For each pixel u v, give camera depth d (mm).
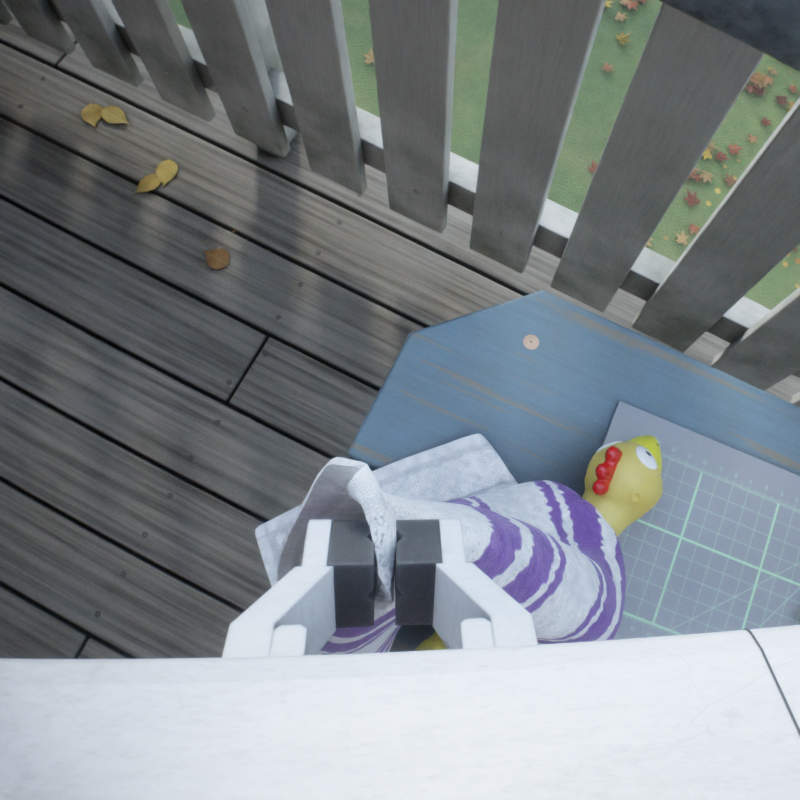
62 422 1045
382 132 966
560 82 731
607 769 104
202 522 1039
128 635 978
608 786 101
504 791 99
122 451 1048
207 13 880
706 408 443
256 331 1134
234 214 1183
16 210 1125
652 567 407
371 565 149
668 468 425
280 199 1204
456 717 108
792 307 916
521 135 841
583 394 433
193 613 1002
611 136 774
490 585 147
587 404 432
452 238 1232
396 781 98
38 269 1104
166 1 924
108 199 1156
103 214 1147
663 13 599
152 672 108
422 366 422
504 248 1119
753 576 415
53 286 1101
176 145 1202
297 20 819
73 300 1100
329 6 773
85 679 104
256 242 1184
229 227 1178
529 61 722
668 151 755
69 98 1196
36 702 99
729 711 115
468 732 106
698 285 969
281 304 1152
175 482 1049
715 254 887
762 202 762
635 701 115
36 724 96
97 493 1026
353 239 1204
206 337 1118
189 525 1035
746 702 117
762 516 426
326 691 109
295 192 1212
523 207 985
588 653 123
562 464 419
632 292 1114
